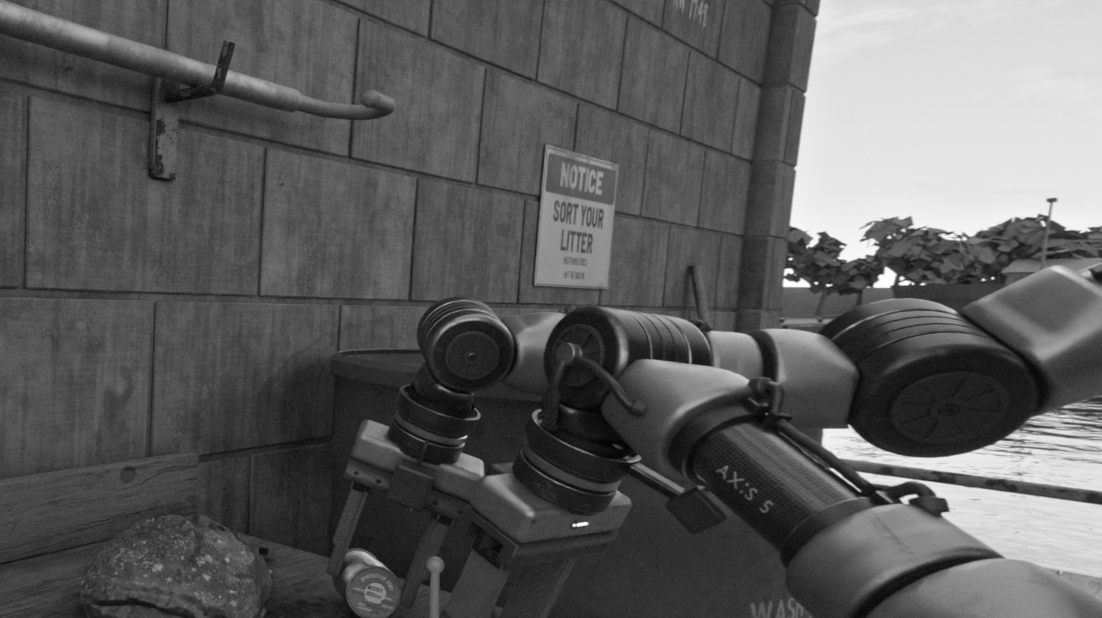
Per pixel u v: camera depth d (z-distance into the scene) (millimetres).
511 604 752
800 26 3046
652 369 589
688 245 2743
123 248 1181
